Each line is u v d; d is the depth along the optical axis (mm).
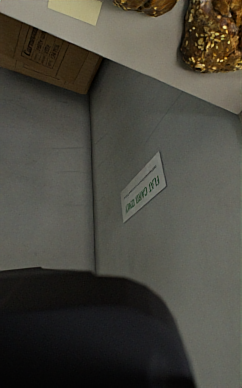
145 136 720
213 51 289
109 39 298
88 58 1041
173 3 257
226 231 425
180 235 524
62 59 1026
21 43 958
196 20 272
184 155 554
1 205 828
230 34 264
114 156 891
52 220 885
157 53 318
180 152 568
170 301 518
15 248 786
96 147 1076
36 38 948
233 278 399
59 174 989
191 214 505
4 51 978
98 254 875
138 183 705
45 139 1038
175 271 519
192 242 490
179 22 289
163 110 659
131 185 739
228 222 425
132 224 704
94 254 898
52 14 270
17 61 1023
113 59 319
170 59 326
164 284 543
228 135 455
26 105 1077
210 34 274
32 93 1125
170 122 622
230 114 459
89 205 985
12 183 882
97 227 922
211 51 289
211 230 454
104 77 1135
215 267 433
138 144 749
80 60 1037
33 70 1061
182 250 511
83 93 1180
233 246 409
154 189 630
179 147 574
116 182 841
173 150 593
